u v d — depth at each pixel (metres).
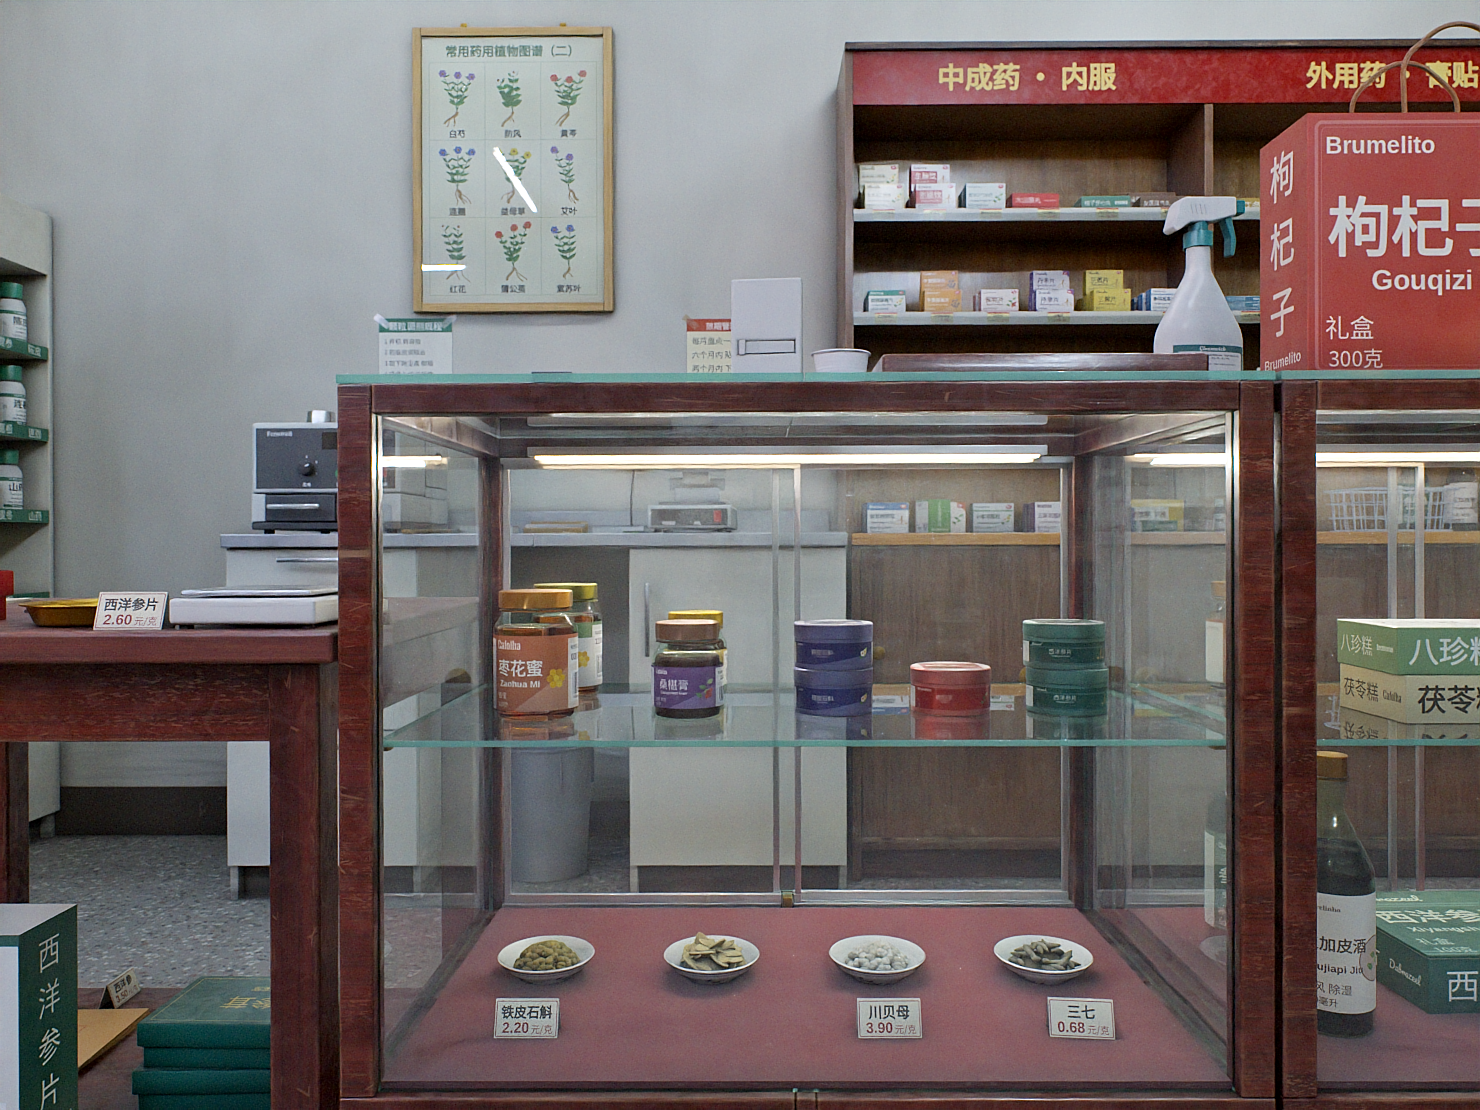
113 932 2.298
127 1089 1.207
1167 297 2.802
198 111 3.065
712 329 3.056
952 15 3.051
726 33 3.055
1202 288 1.263
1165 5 3.047
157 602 0.943
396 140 3.062
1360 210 0.959
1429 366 0.959
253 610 0.937
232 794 2.488
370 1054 0.912
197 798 3.069
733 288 0.989
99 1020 1.363
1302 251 0.968
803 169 3.055
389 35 3.061
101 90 3.067
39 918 1.119
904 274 3.040
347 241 3.064
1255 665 0.906
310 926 0.932
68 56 3.067
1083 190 3.036
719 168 3.056
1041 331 2.949
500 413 0.912
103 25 3.066
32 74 3.068
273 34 3.063
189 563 3.069
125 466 3.069
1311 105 2.795
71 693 0.943
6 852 1.452
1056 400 0.907
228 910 2.435
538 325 3.061
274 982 0.932
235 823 2.488
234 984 1.254
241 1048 1.153
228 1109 1.153
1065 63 2.778
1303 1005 0.907
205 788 3.068
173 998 1.216
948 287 2.851
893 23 3.052
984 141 3.037
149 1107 1.151
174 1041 1.151
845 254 2.783
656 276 3.058
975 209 2.782
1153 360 0.976
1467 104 2.791
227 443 3.067
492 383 0.910
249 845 2.488
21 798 1.478
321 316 3.065
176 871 2.728
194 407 3.068
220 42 3.064
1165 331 1.265
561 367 3.061
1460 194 0.959
